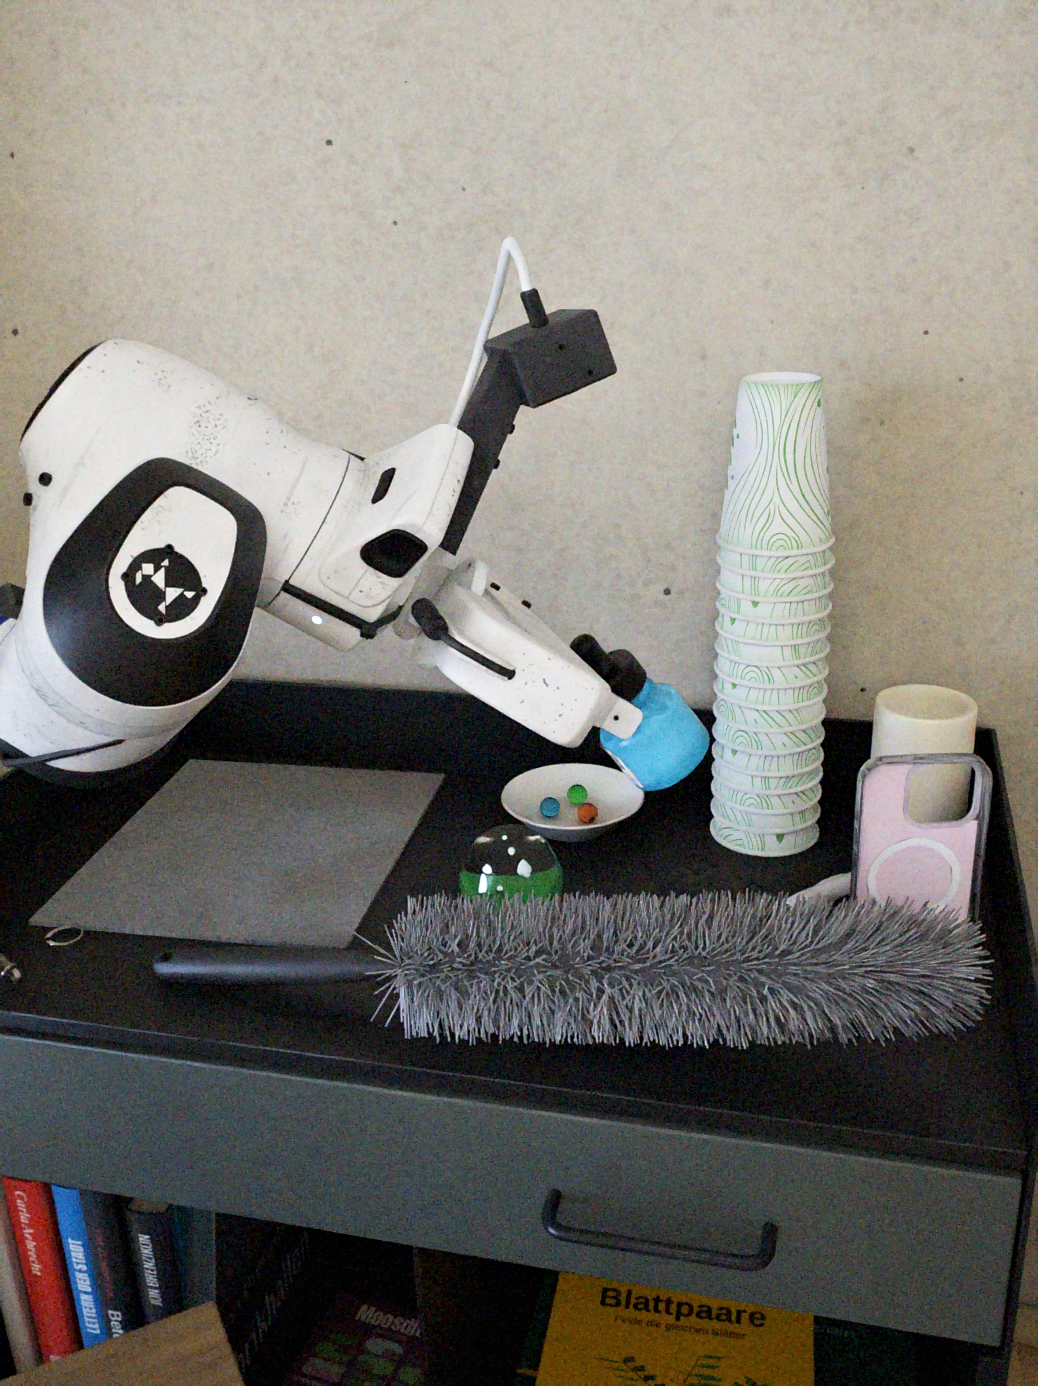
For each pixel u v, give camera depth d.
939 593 0.975
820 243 0.908
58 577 0.551
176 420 0.594
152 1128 0.817
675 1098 0.722
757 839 0.960
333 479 0.624
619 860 0.965
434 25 0.918
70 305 1.063
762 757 0.935
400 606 0.647
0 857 0.969
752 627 0.903
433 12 0.915
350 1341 1.074
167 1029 0.796
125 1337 0.790
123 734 0.595
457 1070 0.751
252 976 0.815
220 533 0.575
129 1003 0.822
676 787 1.067
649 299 0.950
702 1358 0.992
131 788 1.105
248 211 0.999
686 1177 0.728
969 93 0.853
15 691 0.608
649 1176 0.734
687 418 0.974
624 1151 0.732
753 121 0.890
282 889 0.936
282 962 0.810
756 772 0.937
